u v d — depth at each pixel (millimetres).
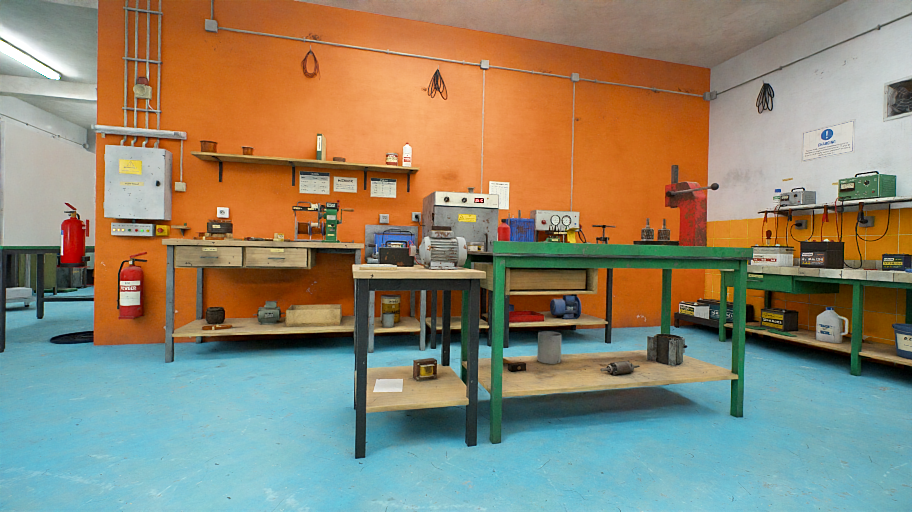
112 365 2788
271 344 3467
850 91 3473
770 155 4127
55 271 6285
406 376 2038
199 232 3343
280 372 2710
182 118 3449
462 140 4074
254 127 3591
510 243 1764
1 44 4465
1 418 1927
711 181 4797
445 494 1404
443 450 1709
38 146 3344
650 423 2022
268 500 1351
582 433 1895
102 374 2595
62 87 5613
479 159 4122
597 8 3688
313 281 3733
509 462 1623
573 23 3939
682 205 2291
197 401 2184
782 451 1761
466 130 4083
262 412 2058
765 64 4193
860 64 3408
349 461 1606
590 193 4449
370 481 1472
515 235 2028
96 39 4443
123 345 3332
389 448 1716
